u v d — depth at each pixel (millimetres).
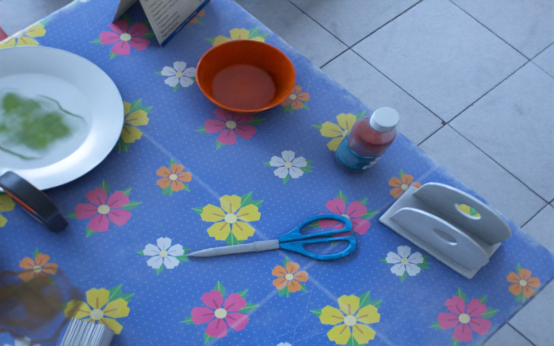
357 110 906
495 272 846
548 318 1601
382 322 807
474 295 832
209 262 809
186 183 841
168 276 797
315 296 809
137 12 921
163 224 819
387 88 1777
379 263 833
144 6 823
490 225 803
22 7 1738
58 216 737
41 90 857
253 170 858
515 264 853
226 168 855
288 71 868
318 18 1831
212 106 883
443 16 1882
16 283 773
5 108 842
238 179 851
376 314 810
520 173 1732
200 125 872
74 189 821
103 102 853
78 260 791
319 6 1845
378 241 843
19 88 854
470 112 1780
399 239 847
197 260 808
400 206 855
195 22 926
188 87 889
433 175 885
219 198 839
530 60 1865
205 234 821
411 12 1875
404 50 1826
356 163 828
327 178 866
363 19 1847
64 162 824
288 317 796
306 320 797
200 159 855
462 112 1778
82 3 917
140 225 815
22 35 888
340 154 839
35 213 708
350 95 913
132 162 843
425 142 1732
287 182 857
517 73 1842
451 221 856
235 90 888
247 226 830
